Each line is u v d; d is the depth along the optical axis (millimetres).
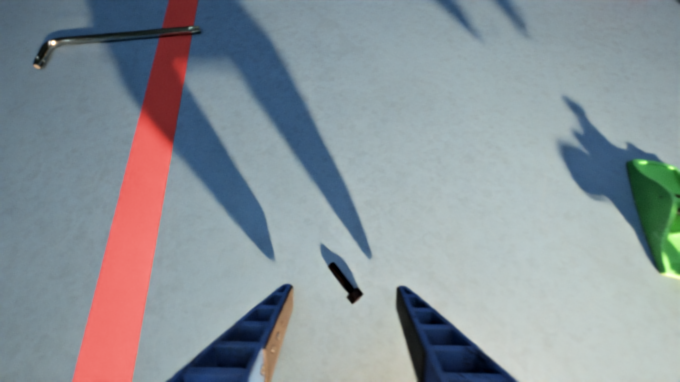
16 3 292
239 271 170
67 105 230
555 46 258
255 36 267
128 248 177
